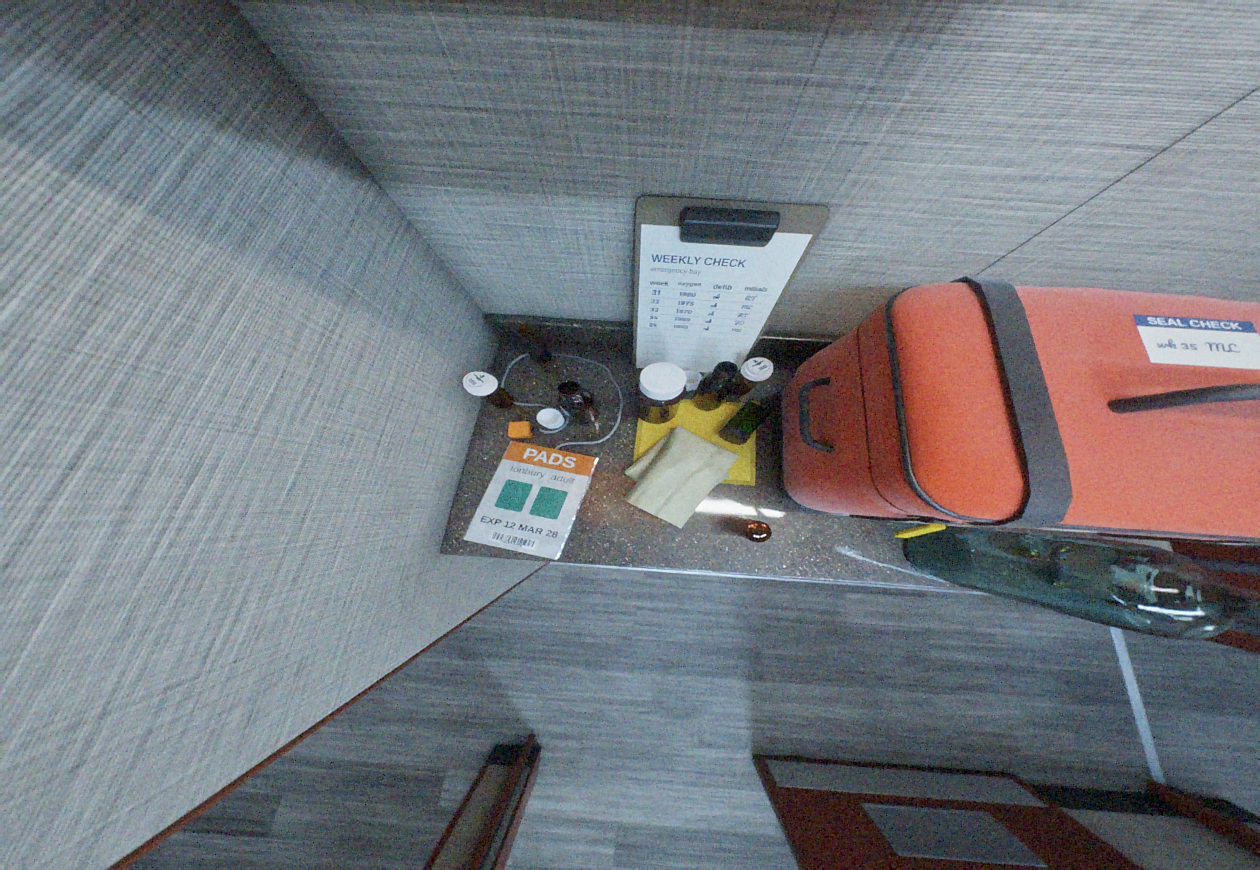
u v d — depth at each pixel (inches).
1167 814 39.66
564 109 7.57
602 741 43.71
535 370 17.61
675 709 44.87
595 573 49.94
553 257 12.33
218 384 6.66
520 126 7.98
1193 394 6.76
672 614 48.37
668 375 12.23
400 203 10.41
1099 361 8.12
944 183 8.64
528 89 7.24
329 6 6.18
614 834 40.90
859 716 44.86
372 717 44.22
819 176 8.69
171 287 5.87
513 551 14.85
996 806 37.78
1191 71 6.26
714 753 43.46
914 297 9.10
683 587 49.49
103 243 5.11
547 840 40.66
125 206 5.27
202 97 5.97
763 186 9.06
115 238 5.21
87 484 5.22
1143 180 8.21
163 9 5.42
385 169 9.32
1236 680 46.64
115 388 5.39
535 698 45.07
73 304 4.91
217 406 6.69
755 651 47.06
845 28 6.01
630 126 7.82
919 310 8.85
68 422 4.99
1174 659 47.34
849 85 6.80
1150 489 7.21
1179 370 8.06
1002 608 49.10
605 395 17.21
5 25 4.19
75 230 4.85
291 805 41.39
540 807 41.60
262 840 40.36
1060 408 7.71
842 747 43.80
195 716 6.93
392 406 11.27
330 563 9.63
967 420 7.66
